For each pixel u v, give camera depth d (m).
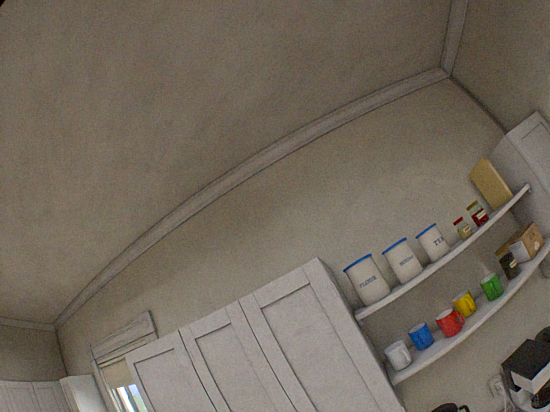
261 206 1.200
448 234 0.956
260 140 1.164
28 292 0.837
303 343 0.675
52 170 0.551
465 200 0.977
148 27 0.426
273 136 1.185
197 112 0.829
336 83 1.039
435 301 0.887
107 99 0.537
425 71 1.181
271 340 0.690
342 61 0.923
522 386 0.476
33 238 0.660
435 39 0.940
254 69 0.785
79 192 0.737
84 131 0.560
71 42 0.277
